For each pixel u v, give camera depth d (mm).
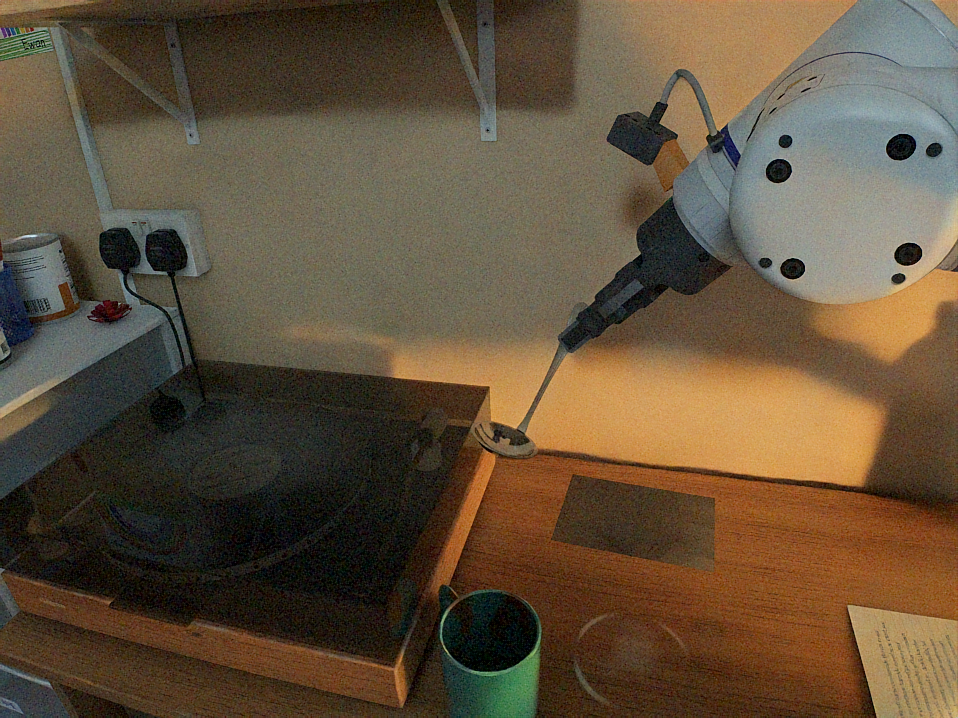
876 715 484
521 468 812
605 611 599
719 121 618
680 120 627
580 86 638
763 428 757
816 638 557
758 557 653
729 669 534
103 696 541
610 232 699
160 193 833
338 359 880
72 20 582
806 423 739
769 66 584
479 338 805
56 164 858
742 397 746
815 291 281
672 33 593
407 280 794
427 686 532
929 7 325
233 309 890
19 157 870
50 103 814
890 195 247
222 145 776
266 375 930
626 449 822
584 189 685
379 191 749
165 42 733
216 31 710
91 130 815
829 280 275
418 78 677
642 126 468
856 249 263
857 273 268
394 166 730
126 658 561
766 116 288
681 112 624
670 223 470
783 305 684
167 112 775
